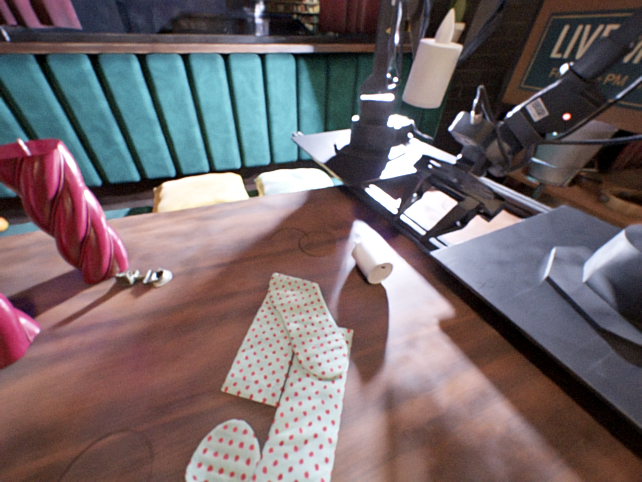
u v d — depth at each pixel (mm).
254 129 1237
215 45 967
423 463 241
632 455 248
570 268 382
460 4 1215
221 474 231
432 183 444
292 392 285
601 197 1197
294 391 286
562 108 338
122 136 1090
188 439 253
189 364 309
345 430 260
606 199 1183
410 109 1455
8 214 1170
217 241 491
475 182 379
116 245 415
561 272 376
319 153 759
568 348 293
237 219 550
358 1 1076
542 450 250
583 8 1062
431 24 1327
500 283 369
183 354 319
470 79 1592
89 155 1095
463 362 316
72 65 906
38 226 343
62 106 975
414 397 285
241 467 235
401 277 425
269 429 260
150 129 1095
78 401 277
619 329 303
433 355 322
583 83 313
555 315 328
